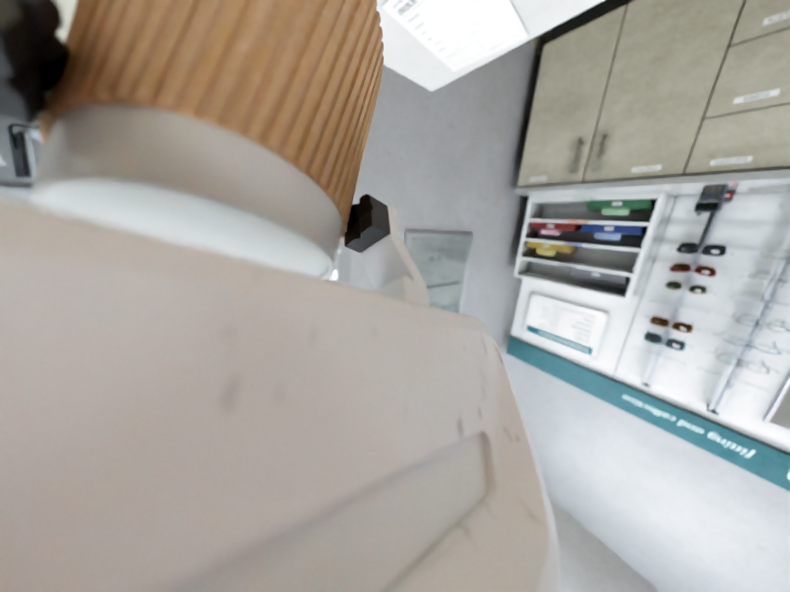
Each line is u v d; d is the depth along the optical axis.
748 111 0.795
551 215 1.596
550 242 1.444
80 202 0.051
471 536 0.052
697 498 1.222
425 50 0.444
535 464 0.074
